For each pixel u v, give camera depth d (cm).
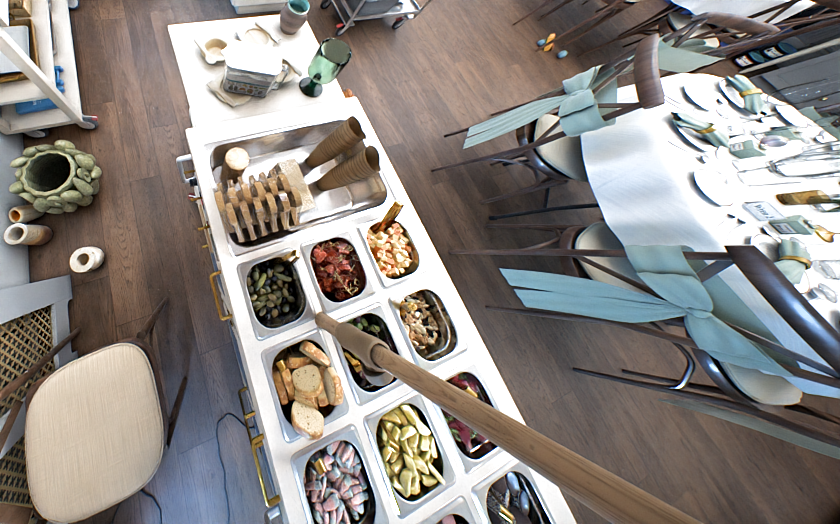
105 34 168.6
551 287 108.4
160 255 126.7
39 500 60.0
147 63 165.3
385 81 189.6
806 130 110.3
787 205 91.9
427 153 171.9
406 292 57.7
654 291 86.7
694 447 130.8
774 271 64.3
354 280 60.2
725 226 84.1
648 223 92.3
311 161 78.7
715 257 71.8
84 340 110.7
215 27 80.2
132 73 161.1
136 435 66.0
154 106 155.2
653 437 129.7
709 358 100.4
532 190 137.5
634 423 130.7
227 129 66.0
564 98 112.2
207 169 61.1
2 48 79.9
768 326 79.8
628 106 90.3
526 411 125.6
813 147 106.7
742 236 83.6
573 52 236.1
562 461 17.4
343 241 61.6
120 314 115.8
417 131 177.3
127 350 72.5
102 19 172.5
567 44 232.9
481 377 53.6
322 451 48.7
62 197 103.4
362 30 205.6
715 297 77.9
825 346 61.3
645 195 94.8
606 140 108.2
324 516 42.8
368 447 47.1
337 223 61.0
